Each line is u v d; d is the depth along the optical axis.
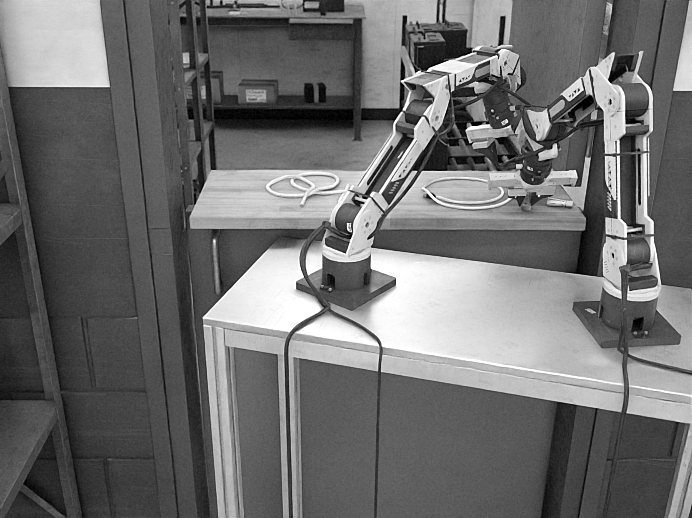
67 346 1.860
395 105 6.440
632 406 1.269
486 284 1.571
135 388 1.917
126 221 1.725
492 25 5.366
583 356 1.331
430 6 6.118
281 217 1.729
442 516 2.229
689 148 1.673
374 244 1.876
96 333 1.846
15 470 1.662
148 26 1.558
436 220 1.733
